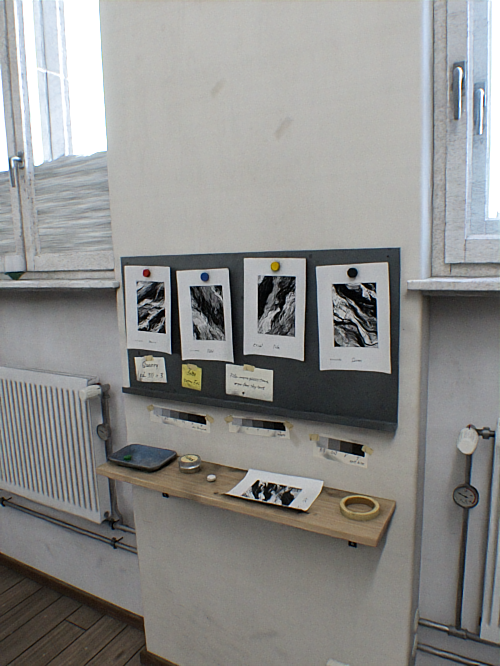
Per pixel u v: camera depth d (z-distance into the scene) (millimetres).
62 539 2298
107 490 2003
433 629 1456
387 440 1292
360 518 1211
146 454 1662
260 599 1588
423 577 1447
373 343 1257
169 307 1549
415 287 1163
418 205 1163
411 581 1325
